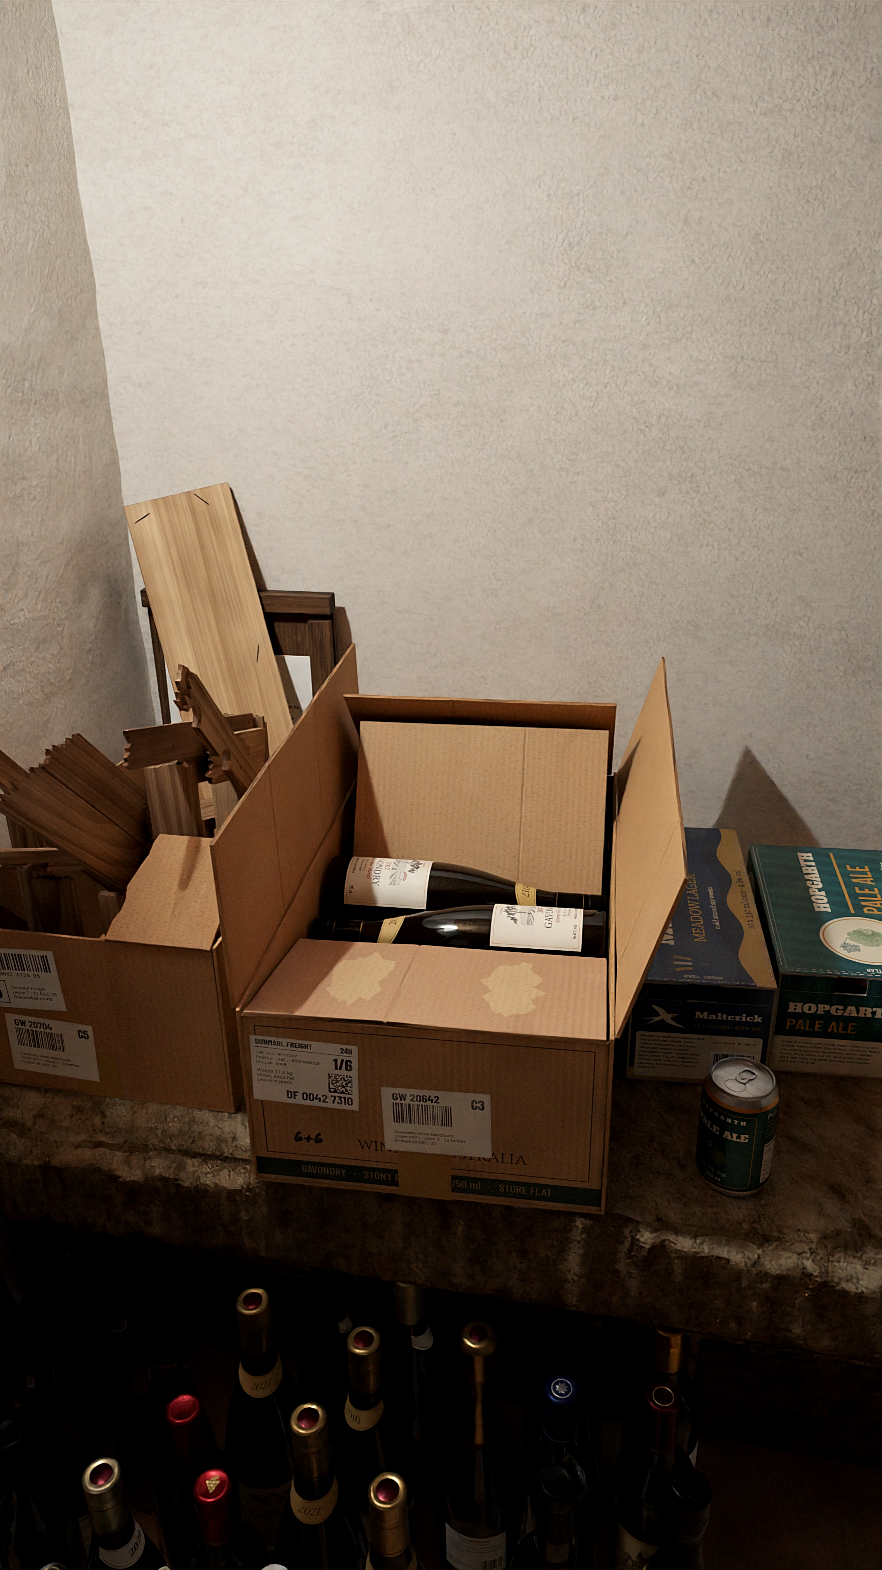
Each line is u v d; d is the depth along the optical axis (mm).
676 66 1153
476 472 1368
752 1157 974
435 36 1186
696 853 1331
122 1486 947
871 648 1358
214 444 1421
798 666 1384
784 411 1266
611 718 1250
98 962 1069
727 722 1434
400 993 989
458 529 1403
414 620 1466
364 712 1299
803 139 1156
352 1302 1296
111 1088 1136
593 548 1378
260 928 1015
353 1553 997
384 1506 883
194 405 1407
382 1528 891
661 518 1345
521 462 1352
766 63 1136
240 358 1370
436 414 1348
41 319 1271
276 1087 981
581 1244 998
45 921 1142
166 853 1109
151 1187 1097
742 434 1286
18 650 1270
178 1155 1091
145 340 1386
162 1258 1298
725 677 1410
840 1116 1095
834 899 1229
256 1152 1018
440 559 1424
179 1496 1008
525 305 1278
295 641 1479
